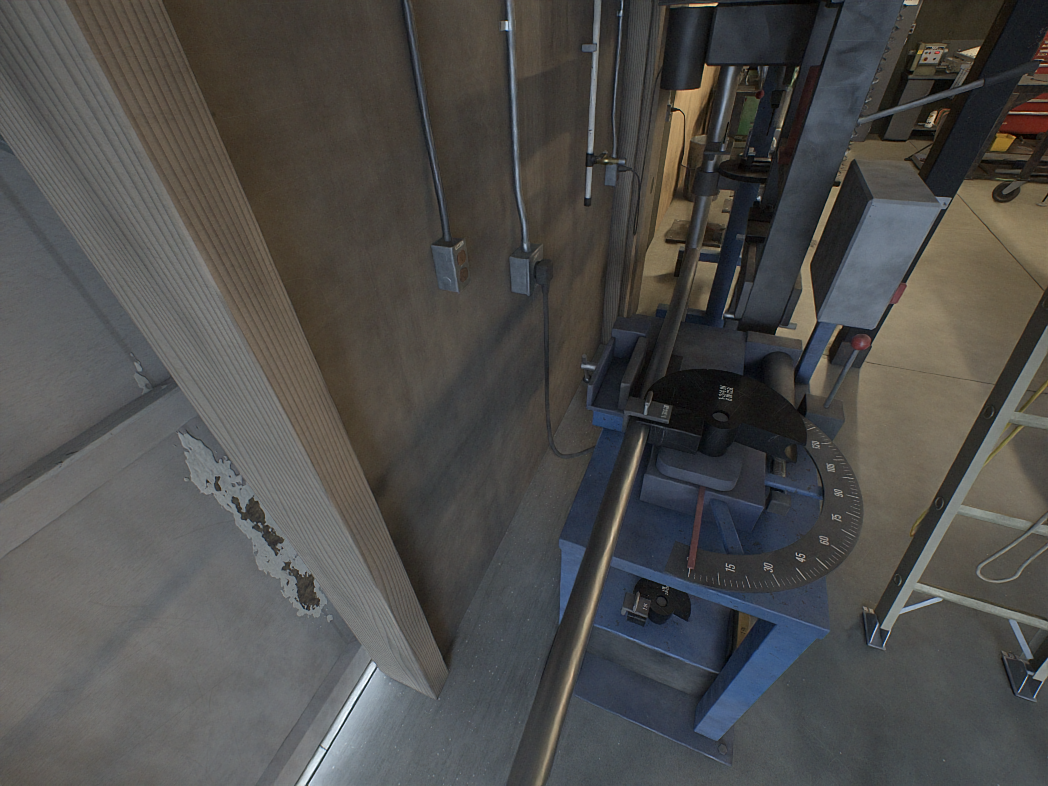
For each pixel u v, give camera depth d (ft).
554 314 6.134
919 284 11.202
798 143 3.712
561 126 4.820
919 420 7.702
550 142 4.639
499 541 6.154
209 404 2.310
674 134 13.112
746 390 3.224
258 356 1.876
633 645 4.552
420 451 3.600
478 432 4.611
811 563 2.693
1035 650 4.684
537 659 5.116
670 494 3.236
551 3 3.950
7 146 1.703
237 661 3.470
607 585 4.688
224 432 2.466
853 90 3.389
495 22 3.207
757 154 7.083
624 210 7.818
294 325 2.010
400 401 3.179
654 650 4.441
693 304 10.882
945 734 4.467
